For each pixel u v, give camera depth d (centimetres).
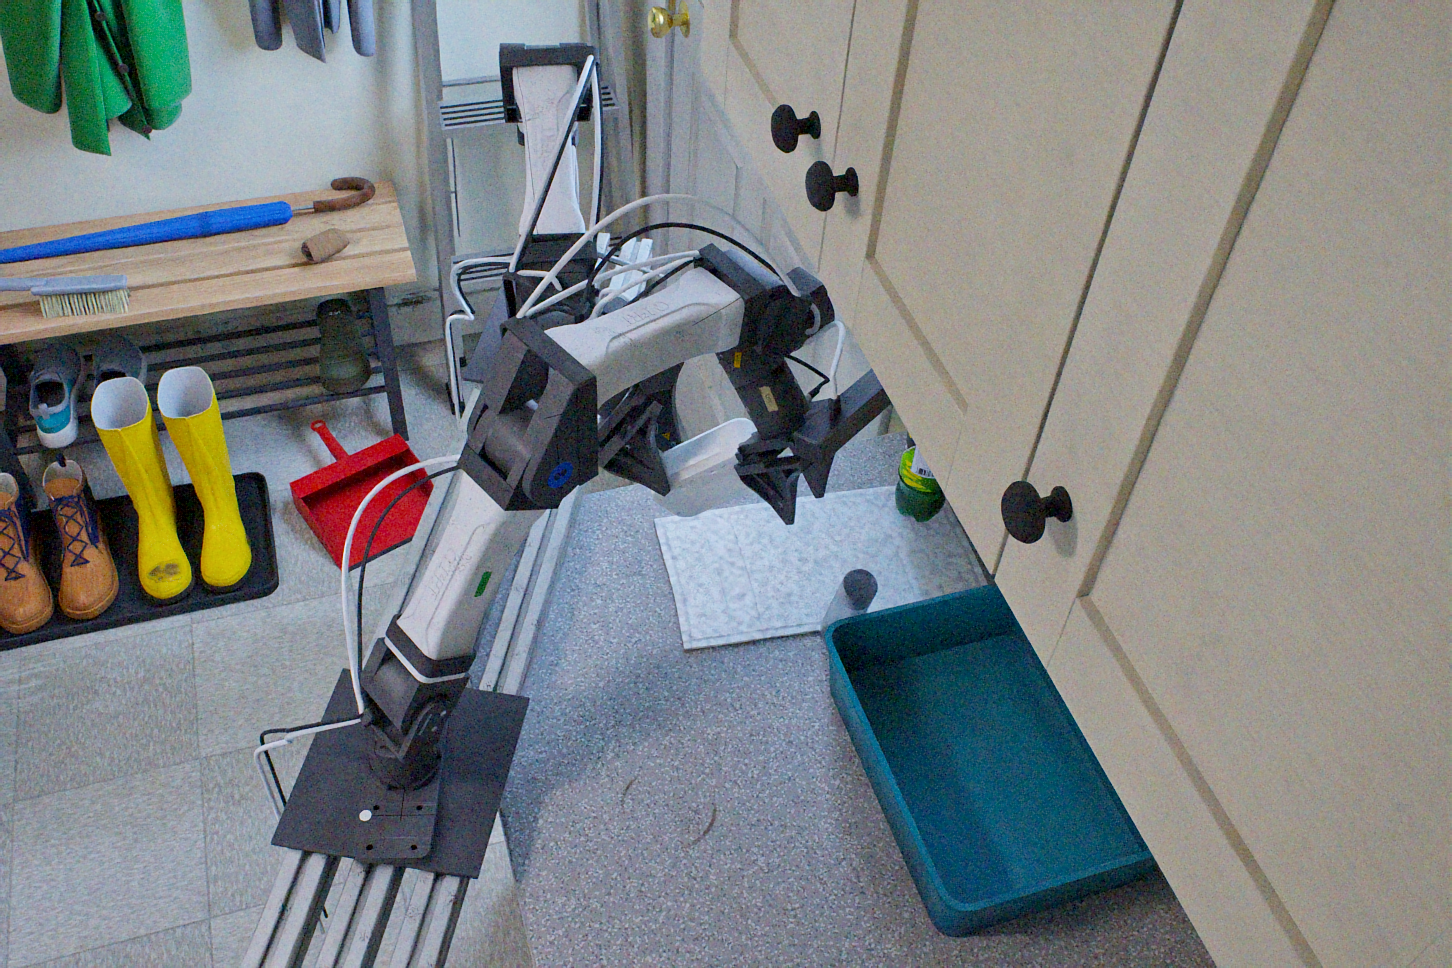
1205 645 62.6
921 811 131.9
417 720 116.8
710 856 127.6
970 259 78.3
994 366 76.2
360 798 124.7
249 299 249.4
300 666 247.5
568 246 130.4
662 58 247.4
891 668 143.4
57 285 238.5
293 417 291.8
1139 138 58.7
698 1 225.2
